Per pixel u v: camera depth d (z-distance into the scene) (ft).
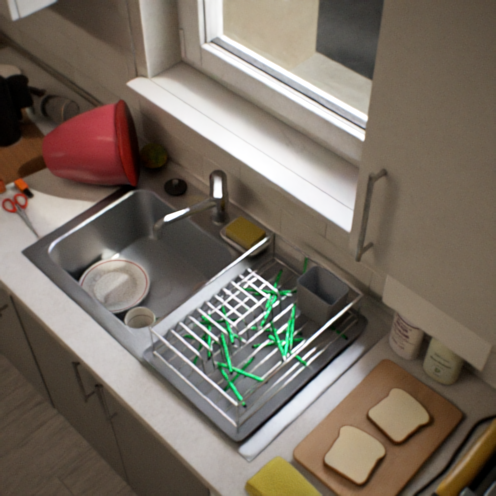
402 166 3.516
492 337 3.726
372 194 3.787
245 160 6.174
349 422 5.438
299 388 5.649
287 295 6.073
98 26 7.009
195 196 7.031
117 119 6.618
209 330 5.870
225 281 6.363
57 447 8.601
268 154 6.219
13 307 7.052
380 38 3.181
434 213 3.535
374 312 6.145
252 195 6.687
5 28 8.561
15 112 7.420
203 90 6.794
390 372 5.709
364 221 3.759
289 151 6.240
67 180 7.209
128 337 5.999
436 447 5.307
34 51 8.335
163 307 6.940
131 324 6.639
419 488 5.163
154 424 5.503
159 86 6.843
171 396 5.654
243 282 6.337
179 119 6.537
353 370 5.786
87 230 6.904
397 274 4.003
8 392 9.080
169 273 7.206
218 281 6.364
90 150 6.637
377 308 6.171
